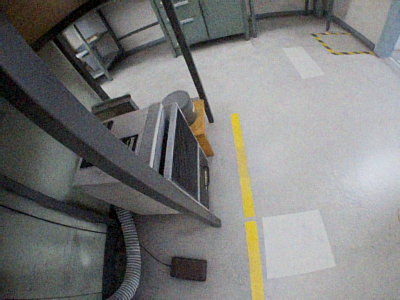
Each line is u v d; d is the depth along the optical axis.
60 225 0.503
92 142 0.147
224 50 1.582
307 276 0.541
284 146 0.890
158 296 0.617
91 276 0.558
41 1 0.108
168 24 1.400
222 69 1.398
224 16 1.371
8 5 0.055
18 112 0.394
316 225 0.644
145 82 1.603
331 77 1.082
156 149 0.462
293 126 0.942
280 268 0.590
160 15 1.327
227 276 0.622
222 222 0.760
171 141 0.461
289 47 1.395
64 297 0.391
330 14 1.300
